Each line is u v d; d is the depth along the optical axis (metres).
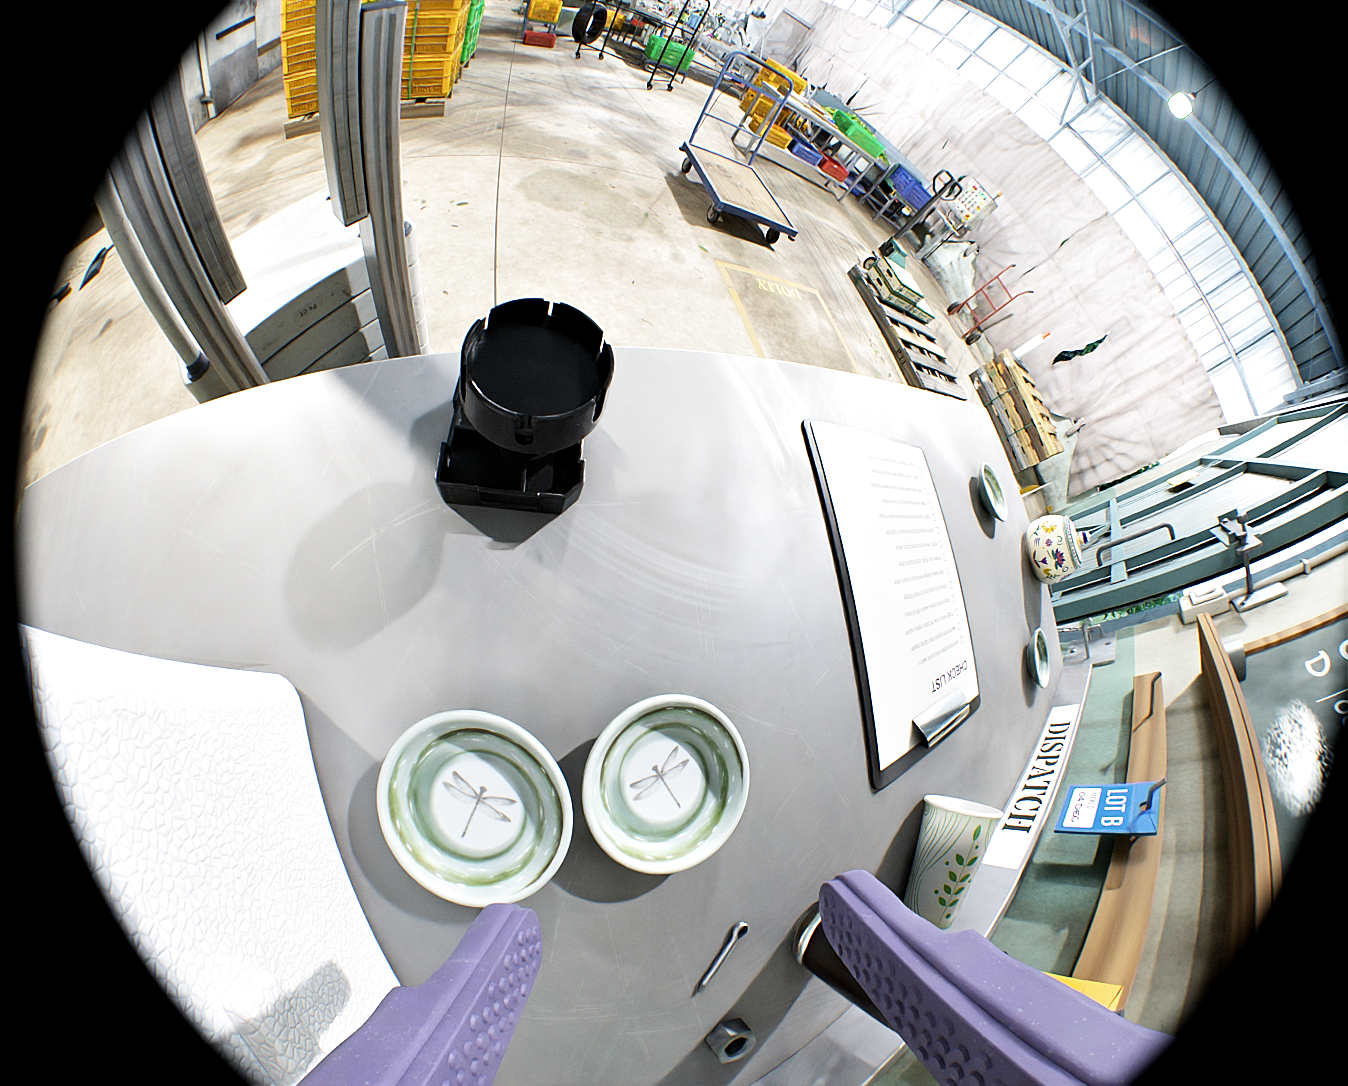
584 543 0.219
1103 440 2.984
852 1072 0.111
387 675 0.150
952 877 0.202
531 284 1.297
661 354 0.288
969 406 0.614
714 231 1.987
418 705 0.154
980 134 2.933
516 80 1.867
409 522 0.176
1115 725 0.341
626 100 2.391
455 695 0.164
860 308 2.535
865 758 0.262
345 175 0.240
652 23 3.180
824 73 4.576
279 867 0.059
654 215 1.791
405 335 0.567
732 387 0.311
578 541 0.218
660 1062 0.120
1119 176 1.625
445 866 0.123
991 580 0.448
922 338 2.724
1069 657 0.623
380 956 0.087
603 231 1.571
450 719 0.142
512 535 0.201
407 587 0.167
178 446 0.101
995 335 4.069
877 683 0.283
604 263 1.499
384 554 0.166
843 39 3.818
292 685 0.122
